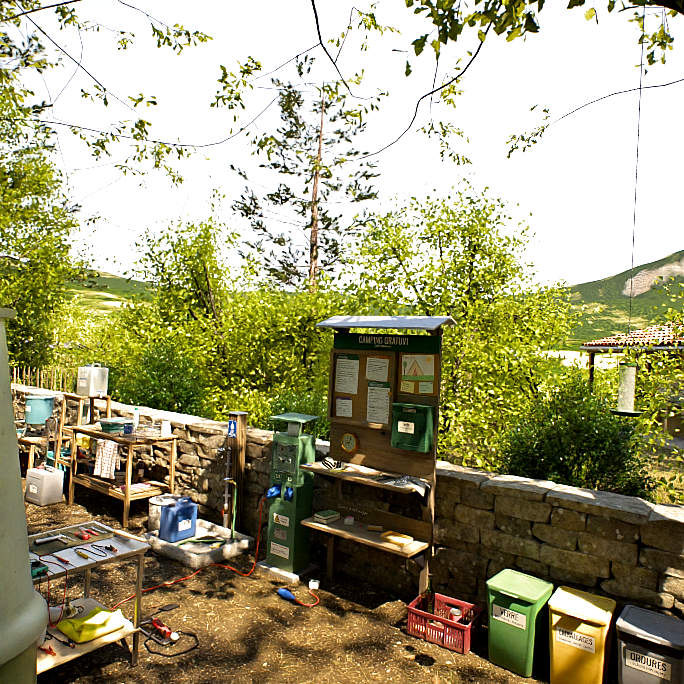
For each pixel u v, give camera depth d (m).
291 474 4.144
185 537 4.658
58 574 2.527
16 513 0.970
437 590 3.796
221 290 10.063
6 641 0.910
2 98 9.801
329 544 4.163
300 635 3.303
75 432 5.619
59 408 7.093
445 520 3.763
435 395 3.655
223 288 9.916
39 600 1.034
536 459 4.678
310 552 4.466
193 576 4.052
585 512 3.225
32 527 4.890
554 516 3.322
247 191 17.446
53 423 7.155
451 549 3.737
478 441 7.108
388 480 3.589
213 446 5.237
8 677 0.929
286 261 16.202
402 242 7.679
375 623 3.497
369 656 3.116
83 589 3.755
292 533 4.113
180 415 6.040
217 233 8.750
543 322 9.458
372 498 4.118
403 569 3.953
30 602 0.997
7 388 0.981
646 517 3.040
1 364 0.964
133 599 3.648
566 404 4.312
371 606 3.725
